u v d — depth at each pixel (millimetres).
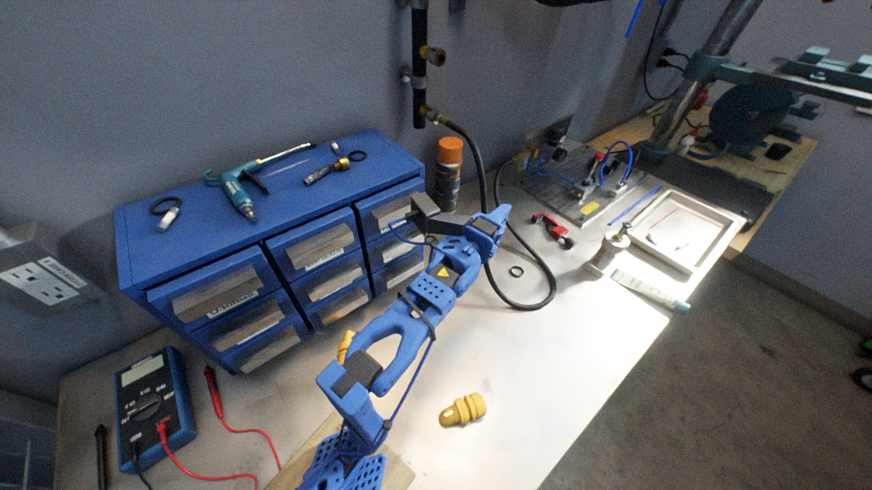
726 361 1464
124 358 531
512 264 703
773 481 1141
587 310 622
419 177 501
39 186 363
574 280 675
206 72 398
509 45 708
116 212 403
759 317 1640
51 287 392
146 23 340
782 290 1760
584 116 1176
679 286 671
